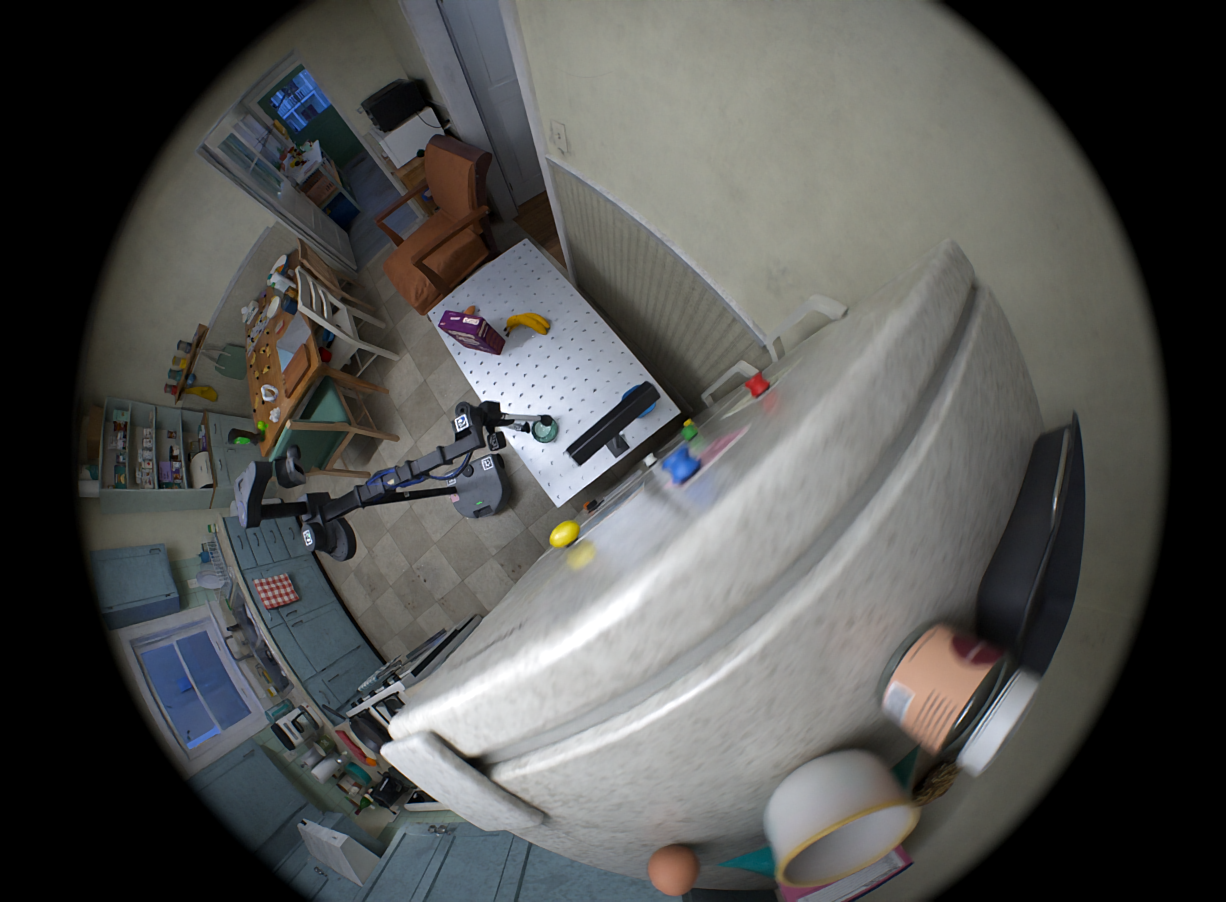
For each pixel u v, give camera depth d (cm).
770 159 31.9
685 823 11.0
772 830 6.8
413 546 174.9
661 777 11.5
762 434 18.5
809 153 25.9
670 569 13.0
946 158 10.2
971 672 5.9
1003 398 13.0
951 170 10.8
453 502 160.9
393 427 179.8
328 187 145.2
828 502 13.0
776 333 51.1
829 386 15.1
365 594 172.0
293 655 92.8
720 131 33.3
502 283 107.9
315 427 105.8
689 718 11.9
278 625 96.8
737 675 12.0
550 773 11.5
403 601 172.2
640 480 55.8
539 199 190.9
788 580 13.9
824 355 23.6
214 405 114.9
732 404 52.2
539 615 18.0
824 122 19.6
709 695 12.0
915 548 12.4
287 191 88.3
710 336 95.6
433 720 12.2
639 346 165.4
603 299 155.8
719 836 10.8
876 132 15.2
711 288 74.2
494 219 189.9
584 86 39.3
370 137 91.1
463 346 106.2
